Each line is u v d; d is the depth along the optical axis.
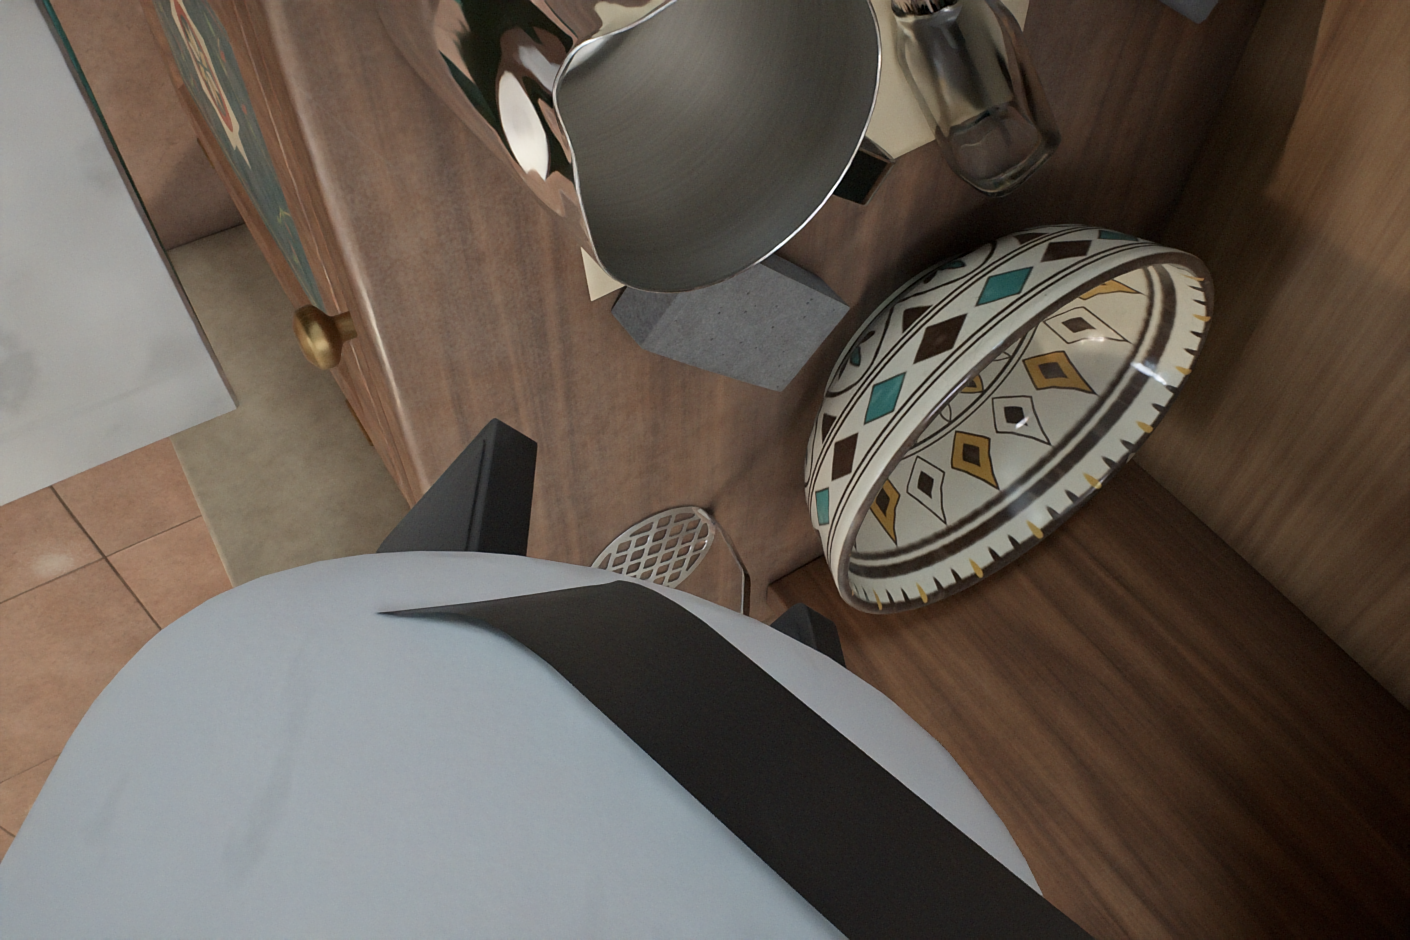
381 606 0.056
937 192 0.483
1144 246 0.464
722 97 0.297
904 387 0.454
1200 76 0.541
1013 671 0.645
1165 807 0.595
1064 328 0.598
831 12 0.253
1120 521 0.717
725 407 0.509
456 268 0.359
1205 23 0.509
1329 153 0.531
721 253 0.275
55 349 0.315
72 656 1.611
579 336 0.416
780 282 0.422
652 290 0.256
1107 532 0.711
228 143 0.835
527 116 0.225
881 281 0.509
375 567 0.060
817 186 0.271
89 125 0.276
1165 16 0.487
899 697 0.633
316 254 0.580
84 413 0.336
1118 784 0.603
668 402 0.480
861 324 0.525
